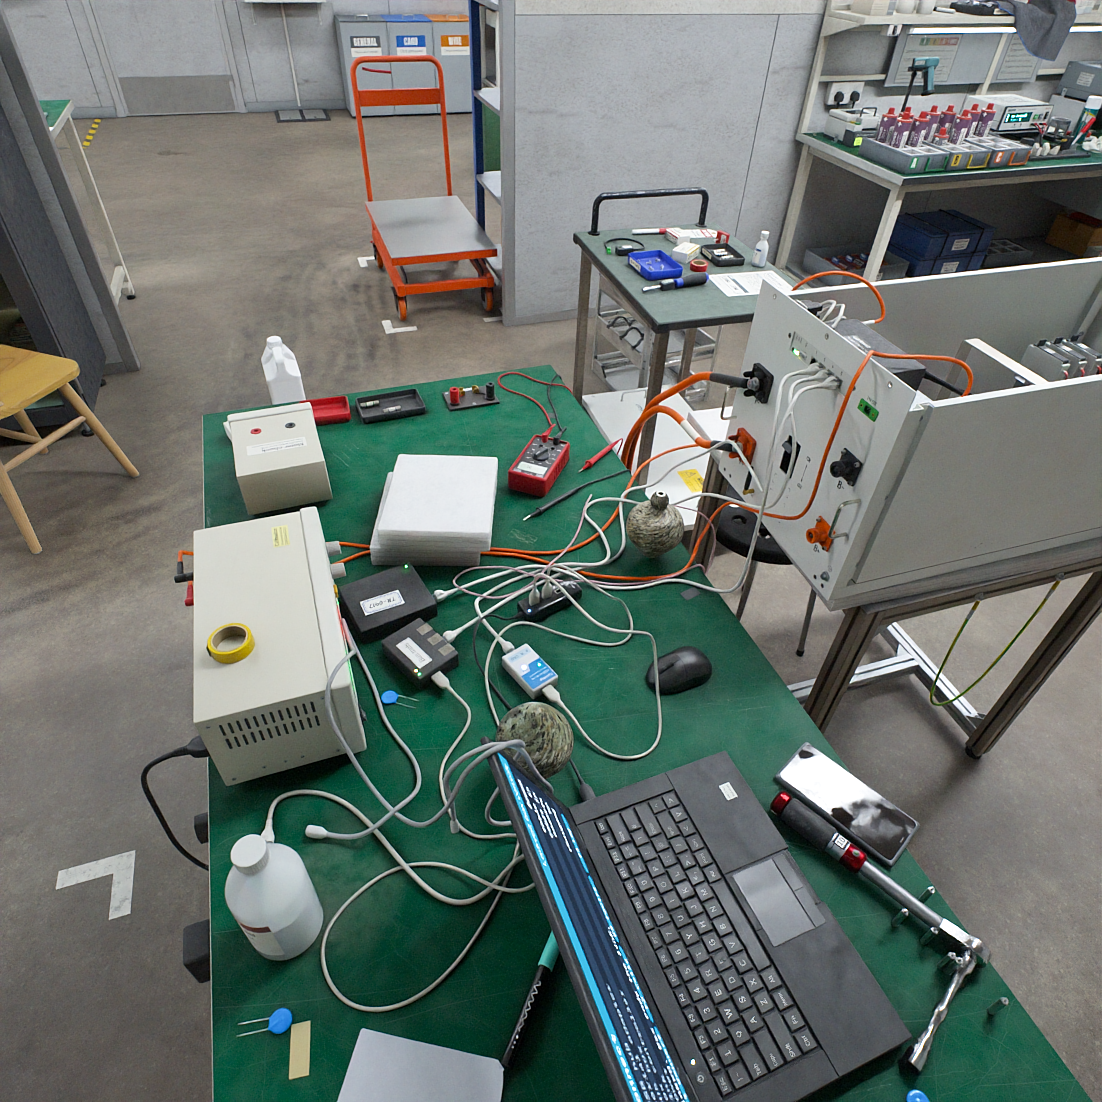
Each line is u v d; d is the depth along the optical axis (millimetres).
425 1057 691
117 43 6089
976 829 1678
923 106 3516
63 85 6157
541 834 674
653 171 3291
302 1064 684
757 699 1015
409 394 1587
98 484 2528
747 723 985
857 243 3723
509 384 1645
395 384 3102
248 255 4124
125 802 1662
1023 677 1621
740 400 1286
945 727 1885
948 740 1856
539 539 1253
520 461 1357
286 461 1235
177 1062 1299
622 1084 494
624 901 782
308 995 727
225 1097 664
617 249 2171
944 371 1424
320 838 843
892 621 1218
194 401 2950
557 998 732
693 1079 666
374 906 793
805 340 1085
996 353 1182
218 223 4495
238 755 849
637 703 1004
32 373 2197
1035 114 3229
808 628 1979
